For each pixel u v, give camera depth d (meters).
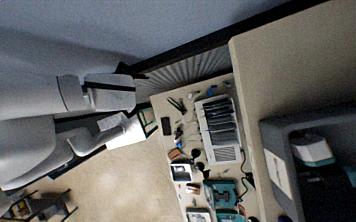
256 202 0.665
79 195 2.503
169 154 0.724
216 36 0.248
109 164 2.116
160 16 0.168
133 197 2.109
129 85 0.245
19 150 0.139
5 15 0.116
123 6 0.138
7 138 0.136
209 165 0.698
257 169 0.200
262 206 0.212
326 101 0.161
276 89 0.173
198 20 0.199
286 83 0.169
